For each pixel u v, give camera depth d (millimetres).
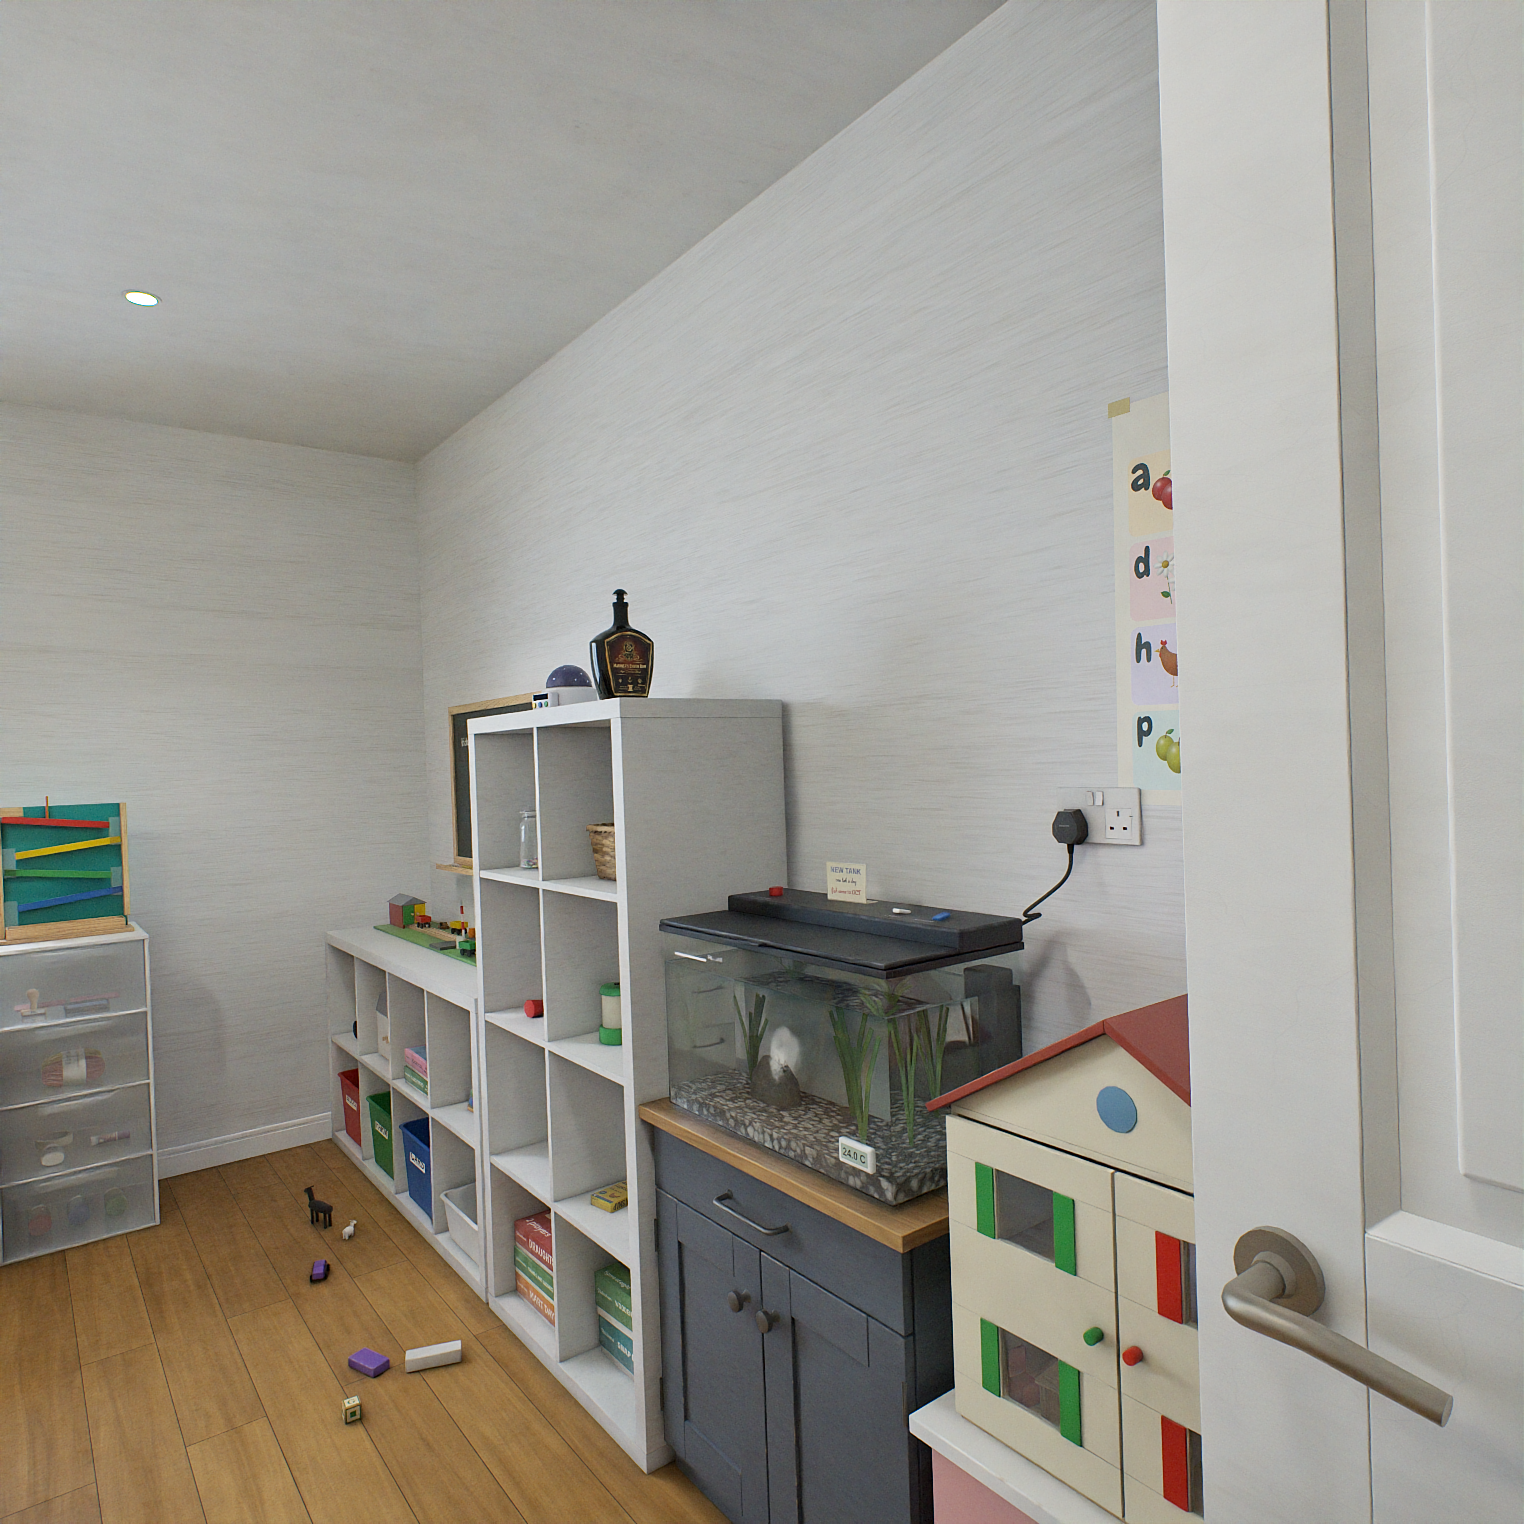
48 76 1724
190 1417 2112
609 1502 1827
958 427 1738
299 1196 3206
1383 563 562
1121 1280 1119
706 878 1996
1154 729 1460
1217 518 628
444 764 3798
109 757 3324
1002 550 1671
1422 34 537
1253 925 618
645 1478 1885
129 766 3357
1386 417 558
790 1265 1569
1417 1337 550
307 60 1707
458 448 3583
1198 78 629
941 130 1747
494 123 1890
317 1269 2664
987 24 1661
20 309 2562
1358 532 566
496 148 1966
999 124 1648
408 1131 3032
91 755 3294
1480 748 521
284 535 3658
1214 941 639
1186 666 648
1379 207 557
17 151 1924
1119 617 1499
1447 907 541
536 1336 2302
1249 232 606
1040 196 1589
